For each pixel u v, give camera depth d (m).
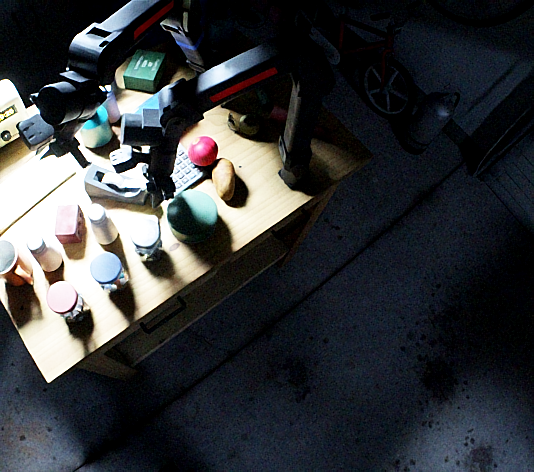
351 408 1.613
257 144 1.005
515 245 2.087
